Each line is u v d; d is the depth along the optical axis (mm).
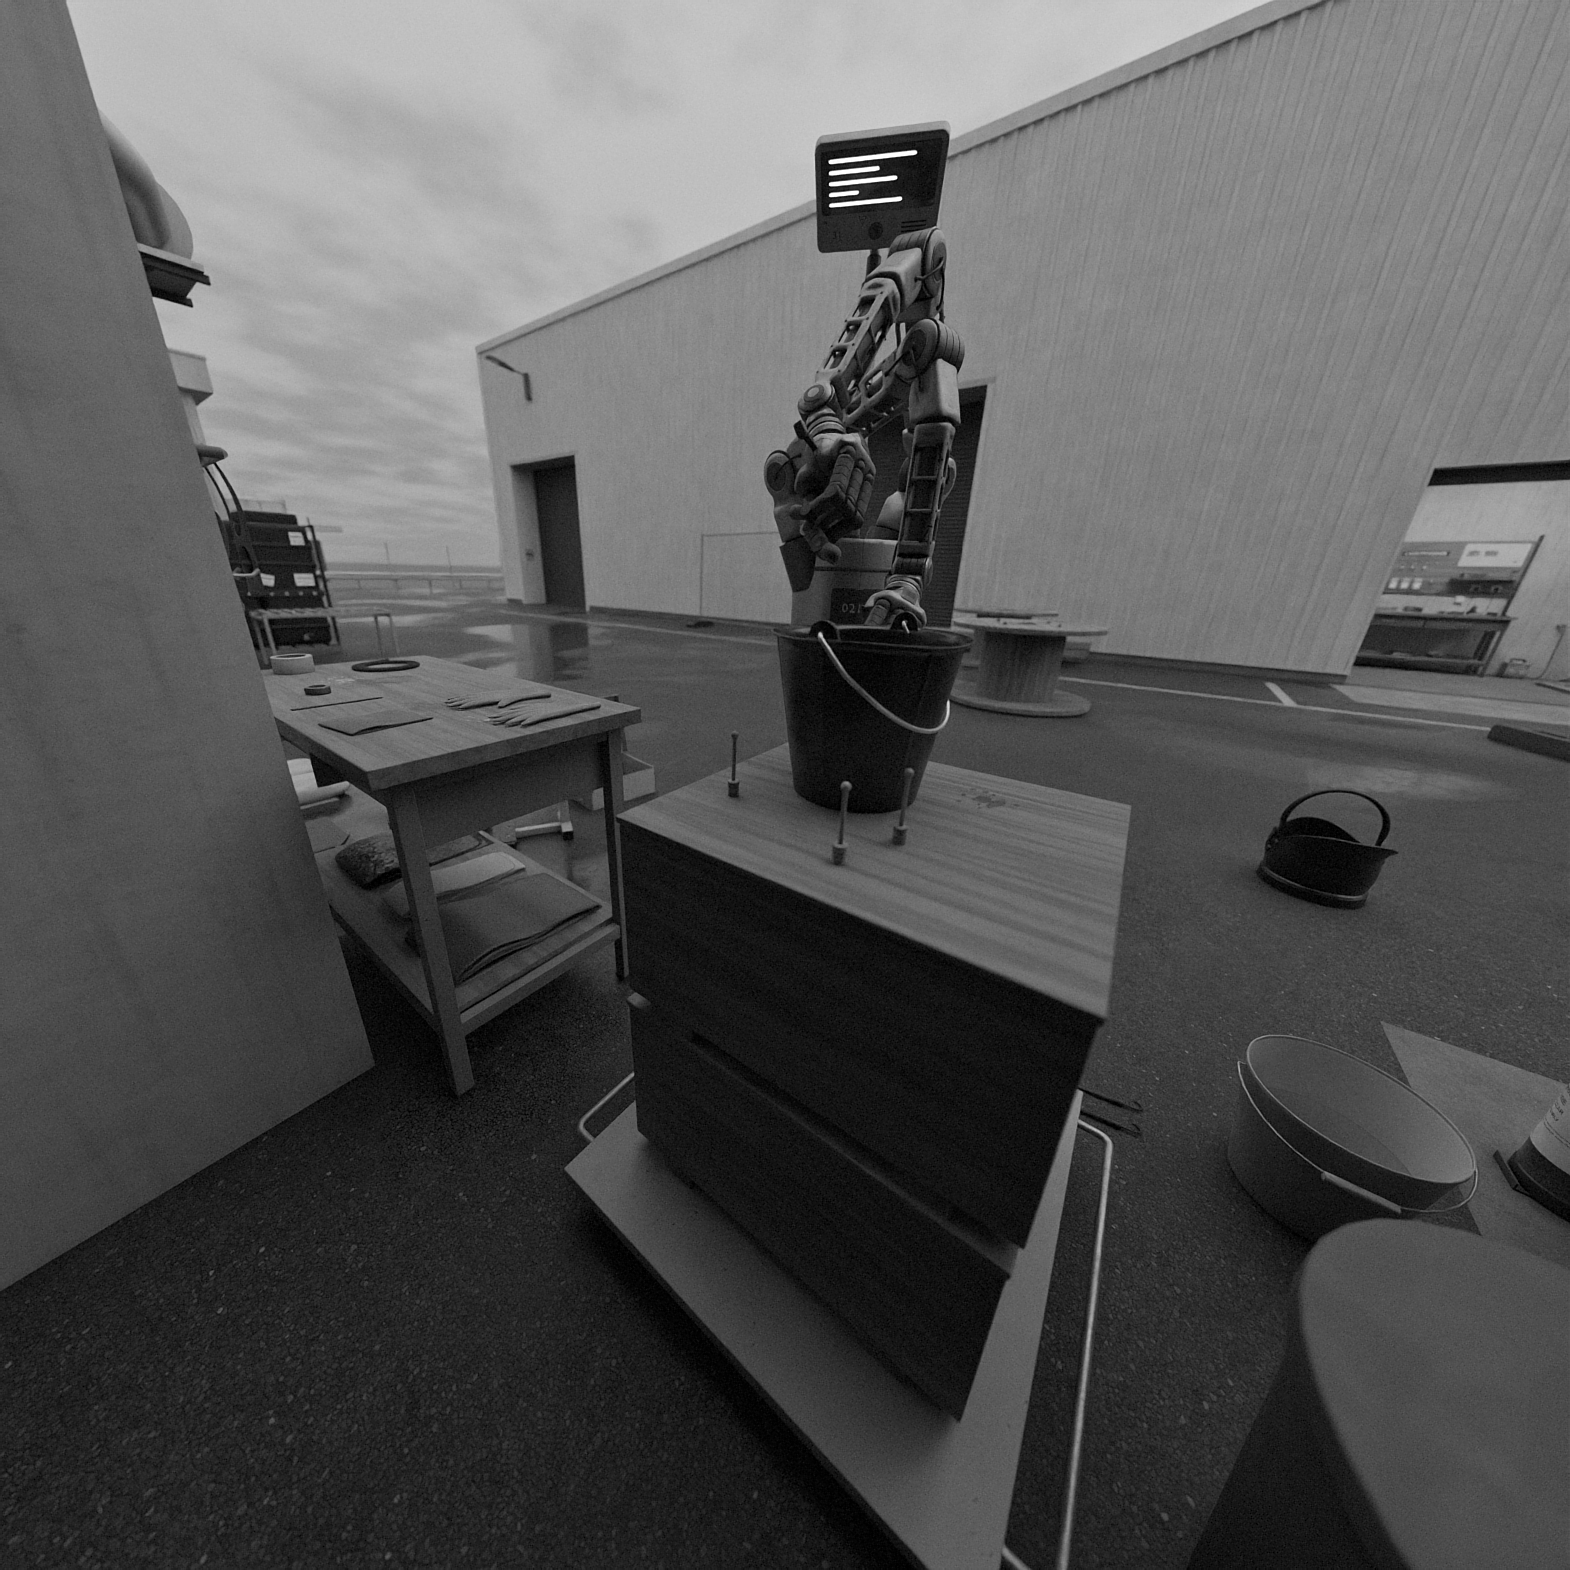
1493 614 8066
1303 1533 459
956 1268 617
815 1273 792
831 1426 699
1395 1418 421
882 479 10732
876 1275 708
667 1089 918
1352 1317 481
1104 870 677
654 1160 1008
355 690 1468
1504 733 4532
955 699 5351
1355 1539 412
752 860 677
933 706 761
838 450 951
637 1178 977
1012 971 497
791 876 643
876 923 562
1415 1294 493
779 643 825
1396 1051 1452
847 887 624
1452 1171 940
